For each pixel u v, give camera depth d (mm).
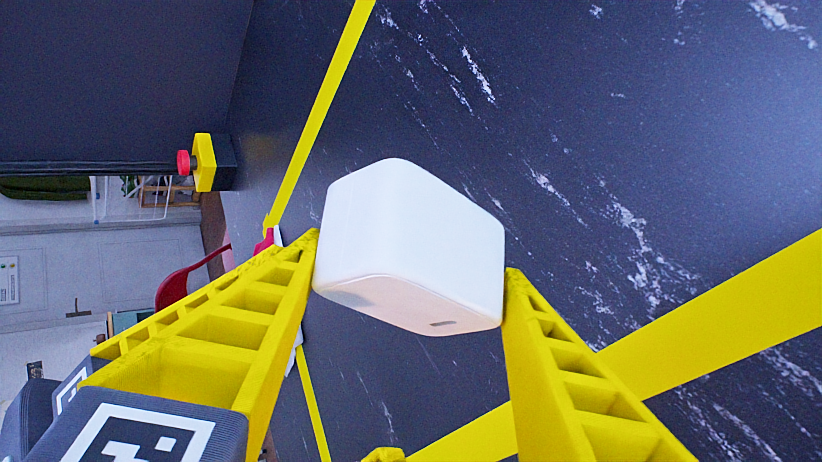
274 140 714
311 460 670
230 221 942
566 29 291
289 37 643
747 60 215
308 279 132
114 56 755
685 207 240
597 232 282
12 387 3882
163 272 4865
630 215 264
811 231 200
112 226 4845
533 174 318
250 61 783
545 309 137
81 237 4720
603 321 282
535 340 122
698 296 238
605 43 270
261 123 757
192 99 866
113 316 3982
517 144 328
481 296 139
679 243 244
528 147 320
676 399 250
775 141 208
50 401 197
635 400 108
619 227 270
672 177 245
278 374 109
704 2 228
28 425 184
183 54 789
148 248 4919
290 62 646
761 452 220
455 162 382
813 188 198
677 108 241
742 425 225
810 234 200
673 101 242
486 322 144
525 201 325
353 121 514
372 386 514
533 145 317
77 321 4266
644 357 262
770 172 210
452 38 376
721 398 232
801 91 200
